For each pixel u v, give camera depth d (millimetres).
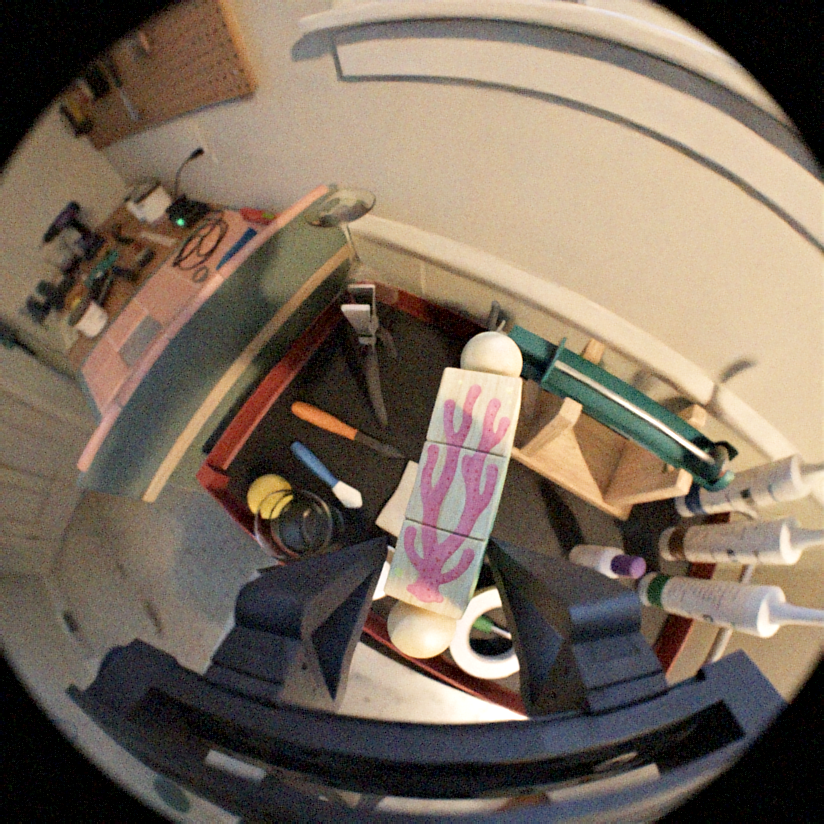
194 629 1039
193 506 1261
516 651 83
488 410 118
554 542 369
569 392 297
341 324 522
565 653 53
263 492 365
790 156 72
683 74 86
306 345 490
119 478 324
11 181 371
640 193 201
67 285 613
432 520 112
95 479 285
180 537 1207
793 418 227
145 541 1204
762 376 236
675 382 333
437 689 306
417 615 107
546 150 222
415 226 421
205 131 399
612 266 290
